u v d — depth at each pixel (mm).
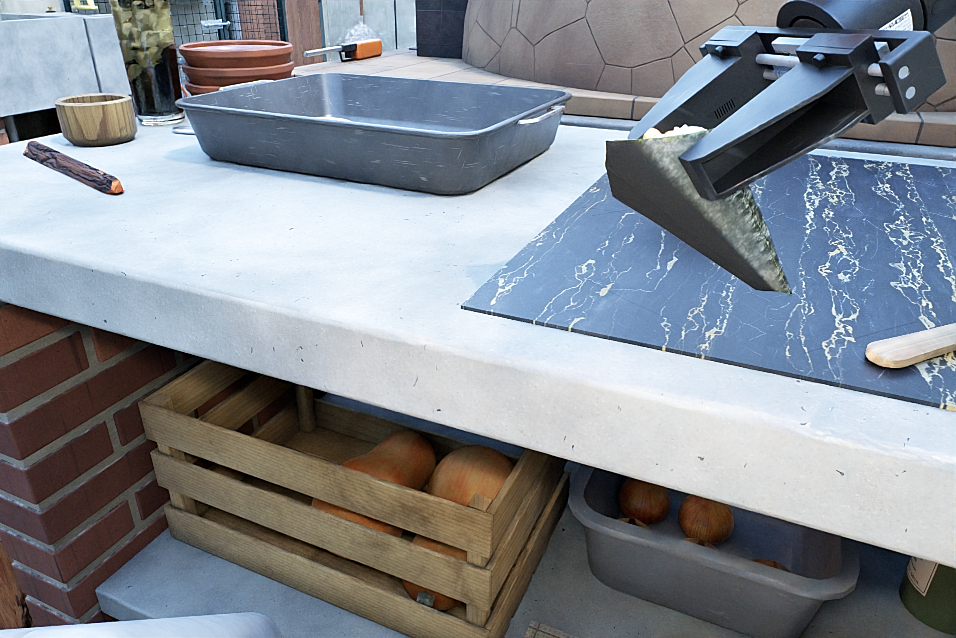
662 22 968
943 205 633
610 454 380
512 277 479
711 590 839
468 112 891
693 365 378
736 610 839
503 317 429
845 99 314
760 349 389
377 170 672
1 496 860
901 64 281
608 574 905
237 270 495
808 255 519
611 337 403
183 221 591
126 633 240
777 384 361
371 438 1193
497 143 665
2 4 3198
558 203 642
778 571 776
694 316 426
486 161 657
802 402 346
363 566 951
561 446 392
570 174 734
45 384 806
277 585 931
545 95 842
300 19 5077
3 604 1151
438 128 912
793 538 1004
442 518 739
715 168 334
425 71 1254
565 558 976
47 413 815
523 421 397
